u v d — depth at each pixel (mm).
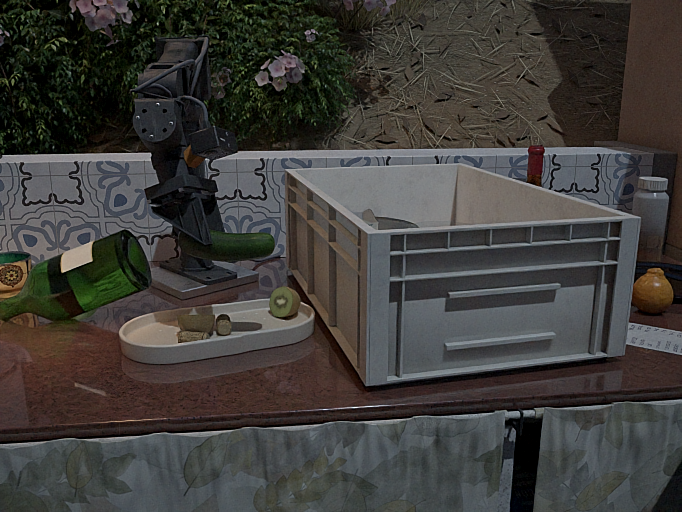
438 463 870
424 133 1910
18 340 1070
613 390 907
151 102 946
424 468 871
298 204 1344
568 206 1079
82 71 1840
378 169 1434
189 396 887
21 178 1437
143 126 942
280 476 831
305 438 821
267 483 839
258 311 1170
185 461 813
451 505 884
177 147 1014
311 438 823
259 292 1309
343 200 1431
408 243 870
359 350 930
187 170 1018
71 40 1774
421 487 882
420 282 889
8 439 808
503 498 944
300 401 875
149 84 957
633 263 952
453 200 1497
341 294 1045
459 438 854
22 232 1467
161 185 986
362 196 1440
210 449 809
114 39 1786
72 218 1473
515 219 1248
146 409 852
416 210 1480
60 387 911
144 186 1476
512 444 922
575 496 905
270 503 848
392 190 1454
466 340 929
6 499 796
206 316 1035
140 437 801
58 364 983
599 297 956
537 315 949
